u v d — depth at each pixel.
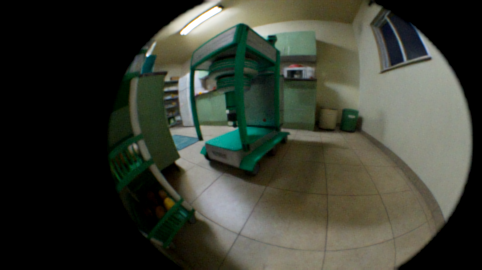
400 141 0.670
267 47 0.444
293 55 1.294
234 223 0.300
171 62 1.259
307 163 0.778
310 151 0.966
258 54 0.416
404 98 0.558
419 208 0.196
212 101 1.678
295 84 1.269
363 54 1.050
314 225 0.317
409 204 0.267
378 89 0.980
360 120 1.645
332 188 0.526
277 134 0.999
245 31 0.227
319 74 1.622
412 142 0.510
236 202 0.416
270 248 0.210
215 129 1.727
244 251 0.178
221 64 0.378
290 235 0.274
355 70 1.411
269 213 0.378
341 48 1.235
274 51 0.533
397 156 0.683
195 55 0.309
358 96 1.642
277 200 0.455
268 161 0.796
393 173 0.570
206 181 0.519
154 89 0.237
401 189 0.400
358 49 1.134
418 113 0.421
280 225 0.321
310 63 1.539
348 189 0.504
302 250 0.204
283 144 1.112
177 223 0.146
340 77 1.560
